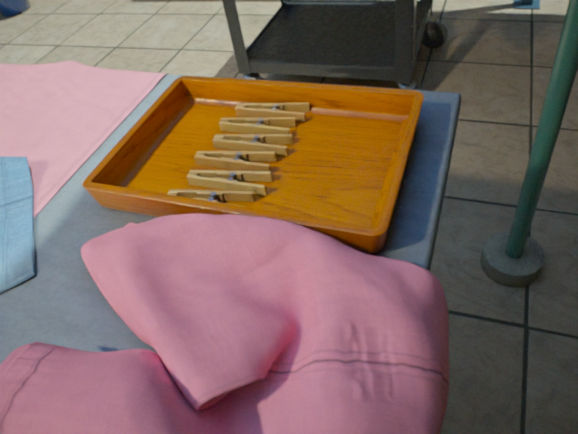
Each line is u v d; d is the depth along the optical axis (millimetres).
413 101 431
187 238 346
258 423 274
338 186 401
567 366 1069
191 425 250
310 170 420
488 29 2188
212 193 400
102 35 2741
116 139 507
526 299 1204
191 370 267
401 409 272
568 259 1266
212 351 277
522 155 1573
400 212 379
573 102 1730
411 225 368
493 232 1366
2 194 452
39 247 407
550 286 1217
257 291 321
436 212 374
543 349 1105
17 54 2730
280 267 328
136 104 549
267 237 333
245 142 444
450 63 2023
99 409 236
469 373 1091
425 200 384
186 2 2916
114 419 232
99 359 272
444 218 1427
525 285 1226
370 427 258
